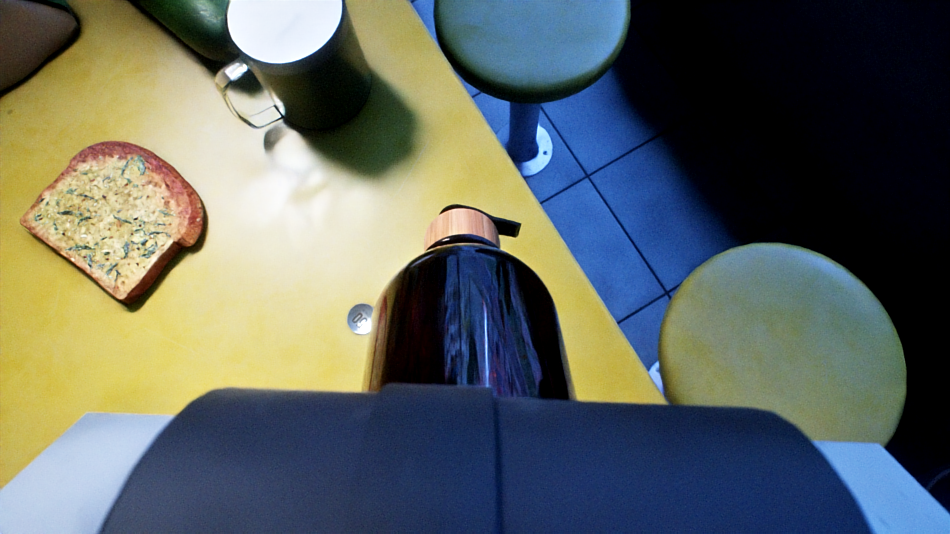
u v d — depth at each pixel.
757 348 0.725
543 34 0.856
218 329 0.442
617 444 0.059
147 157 0.467
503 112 1.326
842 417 0.697
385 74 0.496
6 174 0.484
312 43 0.398
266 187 0.472
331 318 0.441
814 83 1.119
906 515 0.083
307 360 0.433
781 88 1.203
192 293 0.450
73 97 0.501
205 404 0.063
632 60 1.349
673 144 1.289
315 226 0.461
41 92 0.504
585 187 1.270
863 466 0.093
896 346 0.715
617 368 0.423
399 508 0.050
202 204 0.470
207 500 0.051
